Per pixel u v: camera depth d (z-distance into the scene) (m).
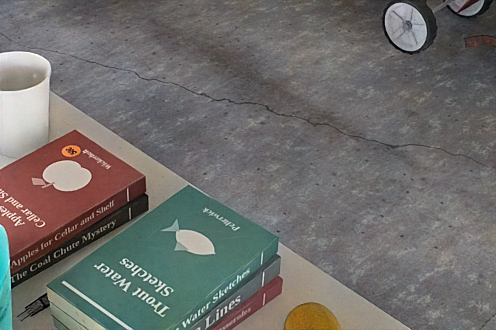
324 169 2.154
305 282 0.836
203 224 0.805
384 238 1.972
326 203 2.055
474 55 2.610
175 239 0.788
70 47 2.533
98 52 2.519
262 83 2.433
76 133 0.934
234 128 2.266
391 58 2.573
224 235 0.795
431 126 2.317
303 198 2.065
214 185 2.086
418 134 2.286
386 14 2.581
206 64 2.498
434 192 2.106
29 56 0.951
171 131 2.243
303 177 2.126
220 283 0.749
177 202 0.827
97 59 2.490
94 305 0.723
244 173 2.126
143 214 0.899
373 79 2.480
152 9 2.729
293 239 1.955
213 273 0.758
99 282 0.743
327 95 2.406
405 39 2.590
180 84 2.412
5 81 0.963
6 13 2.667
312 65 2.521
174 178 0.946
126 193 0.875
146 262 0.764
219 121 2.287
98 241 0.865
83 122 1.016
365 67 2.527
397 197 2.085
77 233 0.844
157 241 0.785
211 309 0.750
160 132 2.238
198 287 0.744
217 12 2.734
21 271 0.810
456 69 2.544
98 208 0.852
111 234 0.874
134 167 0.957
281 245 0.874
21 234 0.811
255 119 2.302
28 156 0.900
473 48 2.641
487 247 1.966
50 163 0.893
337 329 0.746
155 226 0.800
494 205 2.080
